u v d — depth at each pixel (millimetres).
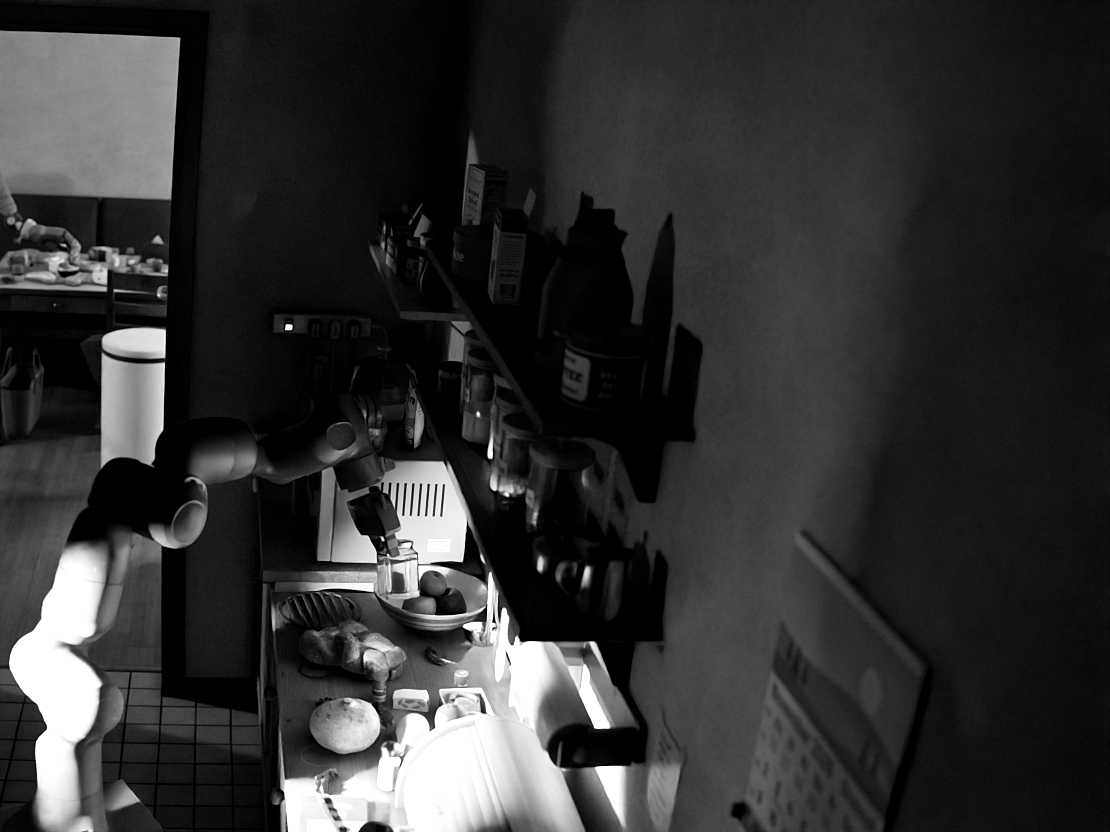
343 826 2141
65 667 2080
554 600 1907
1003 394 1057
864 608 1270
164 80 7011
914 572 1189
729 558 1630
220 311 3780
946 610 1131
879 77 1276
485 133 3260
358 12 3592
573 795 2276
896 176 1242
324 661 2643
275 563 3005
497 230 2293
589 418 1753
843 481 1338
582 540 1942
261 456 2463
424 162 3765
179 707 4059
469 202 2658
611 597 1841
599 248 1846
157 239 6384
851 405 1326
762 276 1558
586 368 1742
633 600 1934
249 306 3793
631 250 2064
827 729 1334
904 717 1182
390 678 2635
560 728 1917
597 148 2269
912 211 1211
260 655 4054
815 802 1351
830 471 1368
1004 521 1049
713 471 1694
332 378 3837
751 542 1565
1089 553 935
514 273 2286
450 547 3058
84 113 6975
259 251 3749
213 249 3720
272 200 3711
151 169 7150
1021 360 1032
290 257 3773
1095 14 930
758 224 1573
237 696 4162
